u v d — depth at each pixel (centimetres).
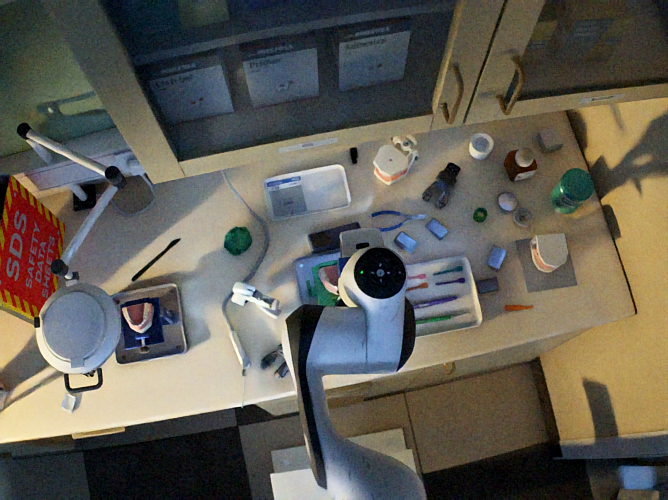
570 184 139.0
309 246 145.0
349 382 135.5
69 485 211.1
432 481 212.6
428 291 141.3
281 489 140.5
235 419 219.8
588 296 140.9
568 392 192.8
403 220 146.9
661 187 119.8
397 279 81.8
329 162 151.7
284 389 134.8
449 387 223.1
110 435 217.4
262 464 214.8
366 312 84.1
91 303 111.3
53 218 139.5
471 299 140.6
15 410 132.6
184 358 136.9
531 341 138.2
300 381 81.1
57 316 110.4
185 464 214.5
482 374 224.5
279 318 139.8
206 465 214.5
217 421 219.5
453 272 142.6
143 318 131.6
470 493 211.0
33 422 131.9
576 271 142.9
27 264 126.0
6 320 139.4
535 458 214.4
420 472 213.7
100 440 216.8
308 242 145.3
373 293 81.2
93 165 111.3
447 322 139.0
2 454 185.8
